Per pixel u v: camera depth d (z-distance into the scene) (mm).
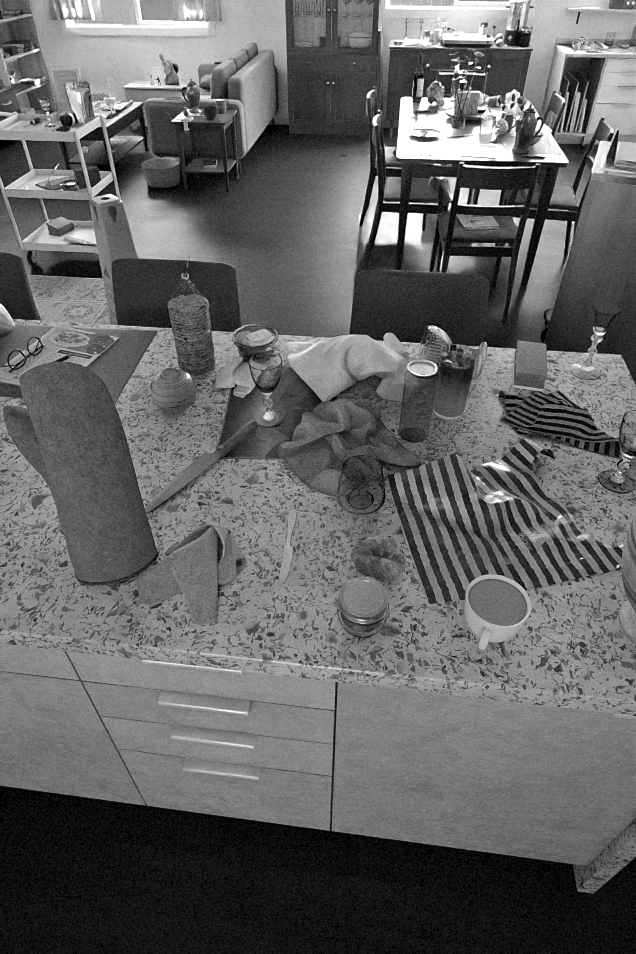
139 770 1340
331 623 955
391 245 4368
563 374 1477
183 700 1055
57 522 1119
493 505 1096
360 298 1739
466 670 894
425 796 1239
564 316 2731
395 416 1354
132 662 1012
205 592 977
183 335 1411
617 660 905
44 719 1216
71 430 818
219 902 1440
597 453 1257
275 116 6948
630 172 2338
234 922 1411
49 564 1045
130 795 1459
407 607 976
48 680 1096
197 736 1143
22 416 841
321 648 922
